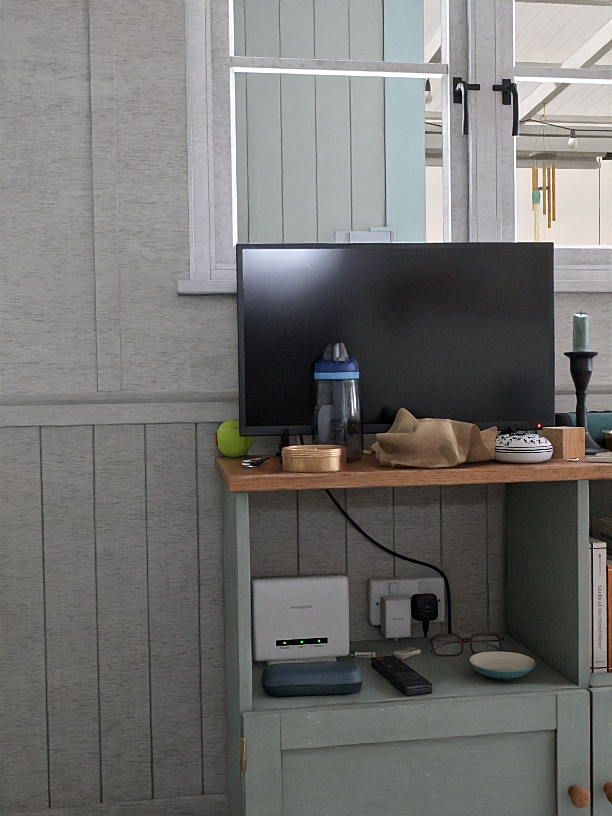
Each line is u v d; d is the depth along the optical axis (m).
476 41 1.887
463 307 1.627
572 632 1.517
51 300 1.713
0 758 1.717
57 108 1.705
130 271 1.733
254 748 1.399
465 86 1.860
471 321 1.629
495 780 1.466
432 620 1.777
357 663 1.631
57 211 1.710
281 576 1.642
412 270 1.618
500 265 1.630
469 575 1.841
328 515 1.795
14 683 1.717
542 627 1.638
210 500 1.760
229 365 1.766
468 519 1.837
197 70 1.806
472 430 1.449
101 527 1.732
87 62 1.710
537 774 1.476
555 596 1.580
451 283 1.624
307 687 1.460
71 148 1.710
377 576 1.813
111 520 1.734
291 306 1.603
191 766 1.771
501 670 1.565
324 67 1.871
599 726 1.481
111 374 1.728
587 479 1.459
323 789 1.425
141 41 1.723
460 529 1.835
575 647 1.507
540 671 1.572
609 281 1.843
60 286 1.715
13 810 1.724
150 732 1.758
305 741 1.410
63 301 1.717
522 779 1.473
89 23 1.703
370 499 1.806
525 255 1.633
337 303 1.609
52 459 1.714
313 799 1.423
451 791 1.456
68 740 1.734
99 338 1.723
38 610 1.719
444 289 1.624
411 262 1.618
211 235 1.820
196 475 1.757
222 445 1.658
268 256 1.597
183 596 1.758
